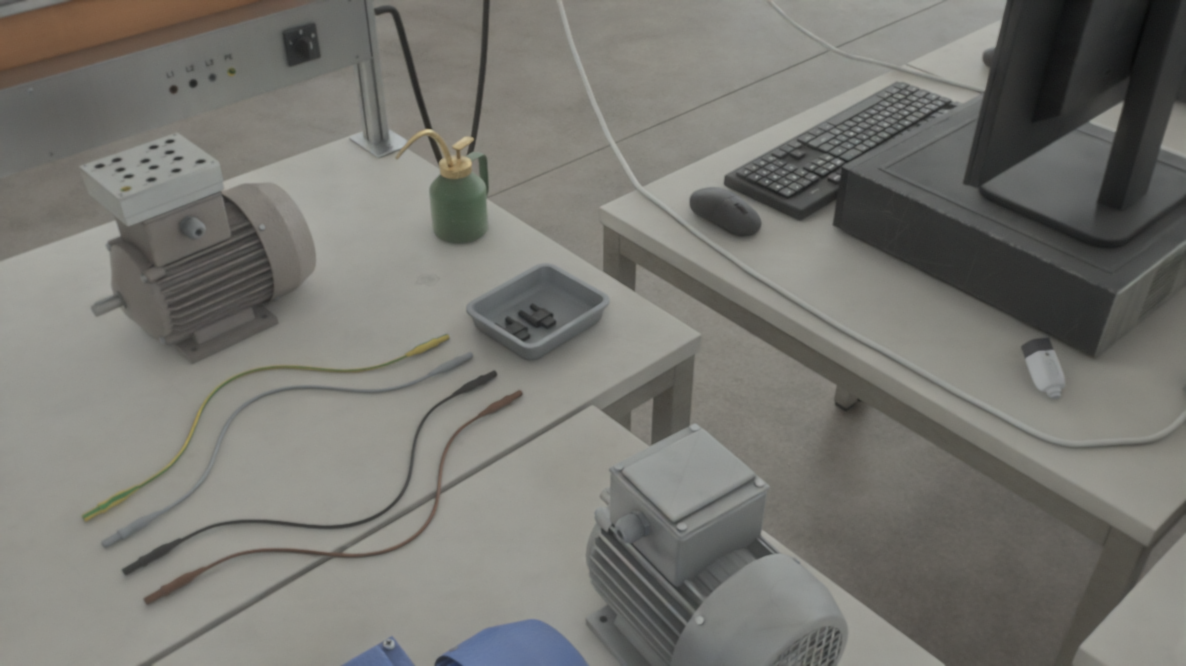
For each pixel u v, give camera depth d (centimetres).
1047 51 117.6
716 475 87.7
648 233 149.7
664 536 85.6
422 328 132.9
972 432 120.8
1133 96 127.3
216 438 117.7
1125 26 120.7
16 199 299.5
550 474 113.9
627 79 360.7
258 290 129.7
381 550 105.3
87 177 119.0
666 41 384.6
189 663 95.8
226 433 118.4
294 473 113.7
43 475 113.3
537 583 102.8
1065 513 116.4
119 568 103.9
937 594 196.9
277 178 160.4
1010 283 132.9
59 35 132.0
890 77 188.2
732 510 86.3
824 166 159.3
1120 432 119.4
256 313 133.4
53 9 130.2
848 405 233.4
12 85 126.6
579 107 344.8
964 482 218.7
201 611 100.1
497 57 373.3
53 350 129.2
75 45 133.7
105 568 103.9
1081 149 146.4
